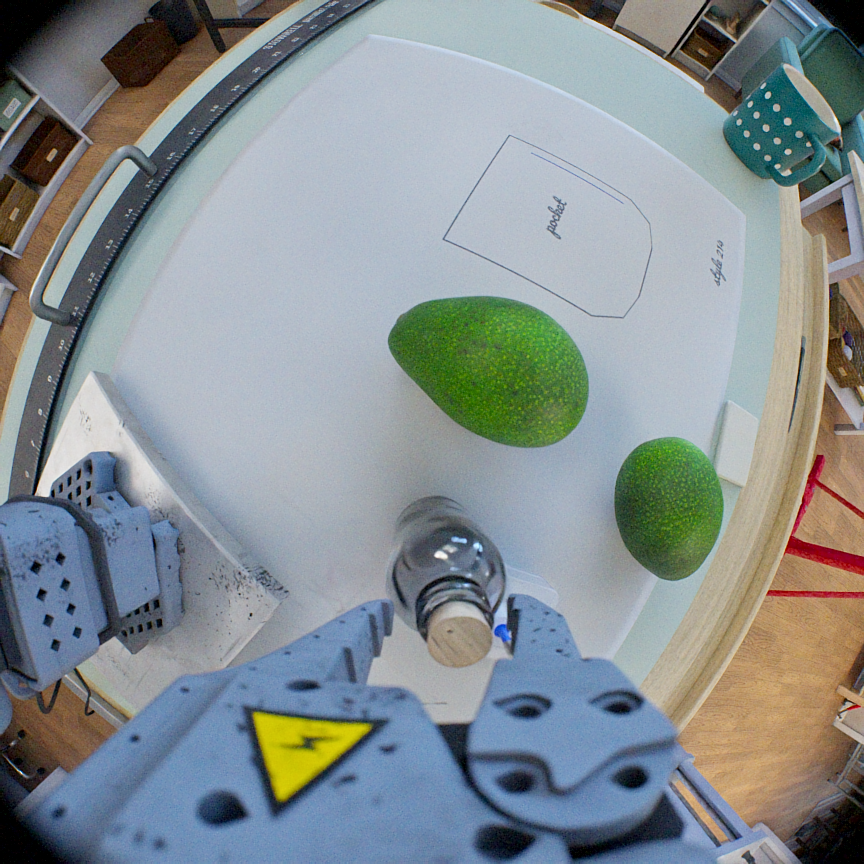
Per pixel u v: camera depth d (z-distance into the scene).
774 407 0.198
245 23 0.804
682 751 0.694
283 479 0.169
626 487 0.148
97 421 0.139
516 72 0.182
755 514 0.195
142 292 0.162
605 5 1.187
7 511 0.051
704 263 0.191
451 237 0.177
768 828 1.299
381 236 0.174
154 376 0.163
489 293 0.178
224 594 0.145
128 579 0.095
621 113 0.189
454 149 0.178
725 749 1.210
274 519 0.169
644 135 0.190
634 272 0.186
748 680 1.207
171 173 0.157
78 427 0.137
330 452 0.171
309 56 0.169
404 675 0.173
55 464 0.135
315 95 0.170
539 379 0.118
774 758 1.280
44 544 0.055
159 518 0.142
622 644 0.184
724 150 0.199
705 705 1.179
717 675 0.204
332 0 0.162
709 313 0.191
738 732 1.216
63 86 0.655
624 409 0.184
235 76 0.157
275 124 0.168
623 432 0.184
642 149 0.189
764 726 1.243
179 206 0.163
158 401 0.163
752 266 0.197
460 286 0.177
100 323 0.158
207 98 0.155
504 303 0.128
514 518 0.178
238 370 0.168
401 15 0.176
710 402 0.189
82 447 0.137
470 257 0.178
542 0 0.298
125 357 0.161
